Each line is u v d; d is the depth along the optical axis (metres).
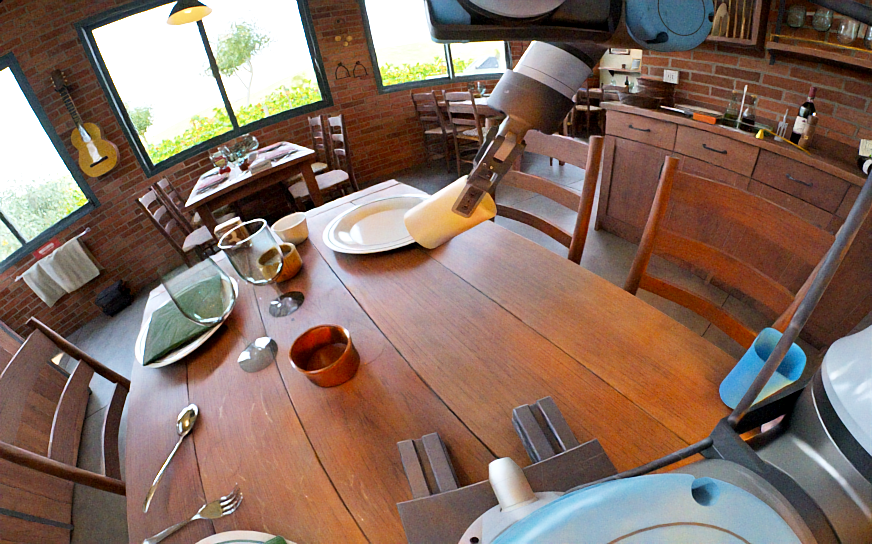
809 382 0.073
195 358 0.429
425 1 0.117
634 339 0.372
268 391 0.372
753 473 0.060
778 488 0.050
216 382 0.388
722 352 0.329
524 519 0.065
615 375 0.338
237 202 2.409
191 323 0.456
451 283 0.499
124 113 1.357
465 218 0.334
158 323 0.469
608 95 3.070
